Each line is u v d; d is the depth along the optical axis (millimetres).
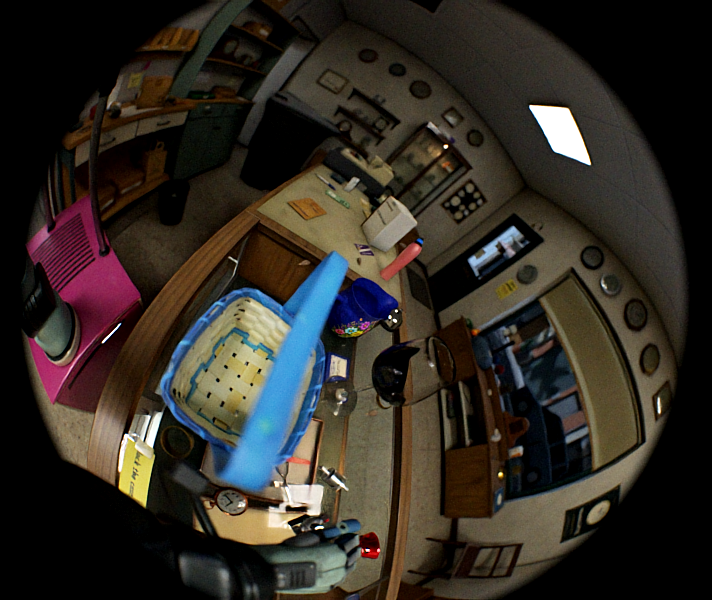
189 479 62
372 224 788
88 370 195
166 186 924
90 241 254
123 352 151
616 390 585
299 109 1296
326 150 2562
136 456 92
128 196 647
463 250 3257
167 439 141
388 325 546
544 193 1945
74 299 178
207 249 332
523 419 1264
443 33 544
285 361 101
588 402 831
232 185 1765
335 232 679
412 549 732
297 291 238
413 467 1324
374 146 2472
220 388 232
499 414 1507
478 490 1012
